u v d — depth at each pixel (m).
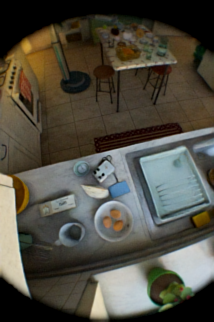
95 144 1.856
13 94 1.261
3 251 0.156
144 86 2.133
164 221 0.696
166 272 0.378
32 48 2.652
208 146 0.960
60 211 0.681
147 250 0.615
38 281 0.524
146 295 0.436
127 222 0.684
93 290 0.400
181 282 0.379
